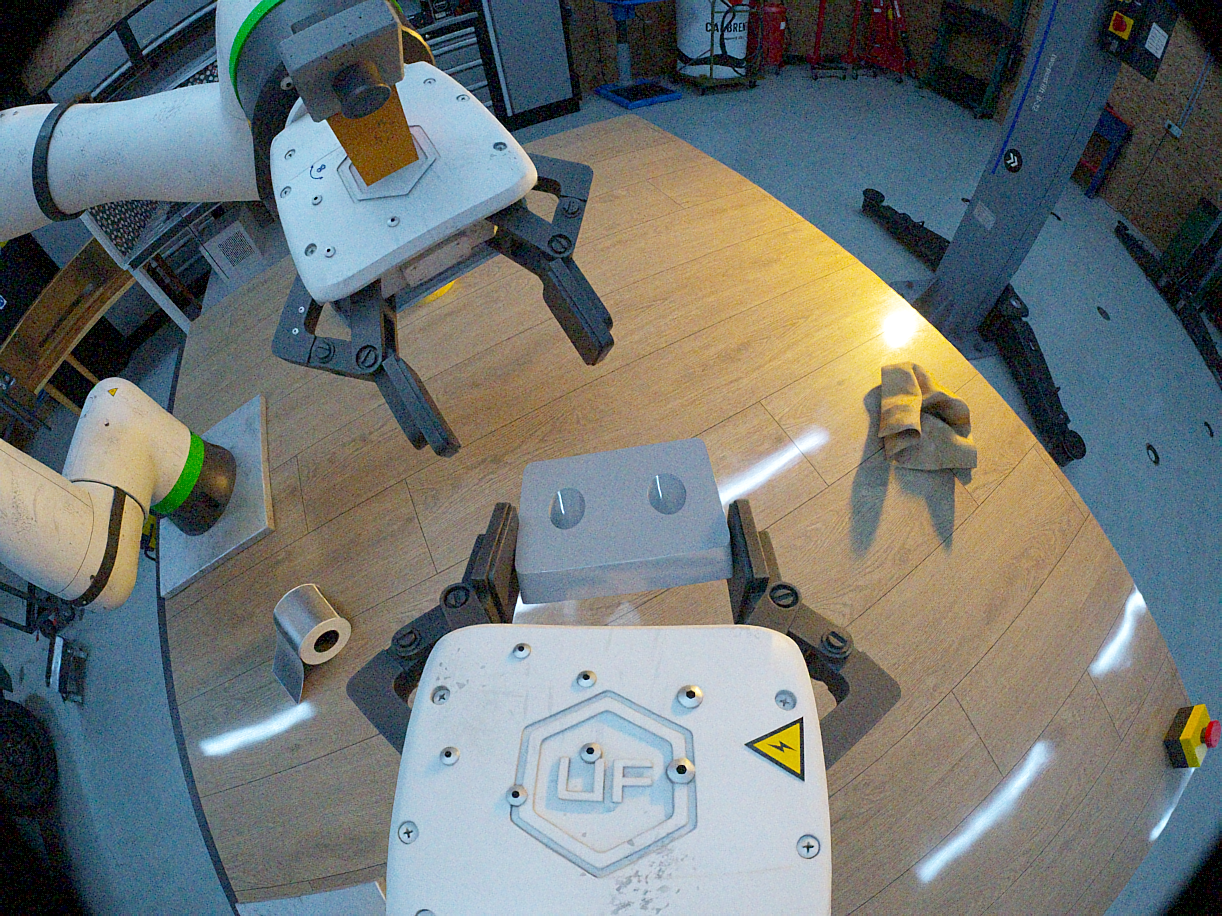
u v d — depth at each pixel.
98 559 0.272
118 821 0.748
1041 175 0.887
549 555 0.166
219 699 0.409
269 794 0.354
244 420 0.604
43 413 2.008
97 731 0.940
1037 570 0.421
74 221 1.265
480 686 0.098
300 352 0.151
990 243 1.172
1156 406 1.348
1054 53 0.581
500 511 0.167
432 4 1.775
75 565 0.240
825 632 0.126
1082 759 0.294
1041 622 0.390
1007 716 0.348
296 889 0.295
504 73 2.371
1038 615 0.395
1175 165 1.488
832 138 2.494
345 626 0.438
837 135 2.524
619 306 0.662
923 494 0.487
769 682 0.097
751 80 2.862
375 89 0.099
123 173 0.169
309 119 0.134
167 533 0.513
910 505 0.483
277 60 0.113
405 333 0.677
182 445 0.454
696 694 0.094
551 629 0.112
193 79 1.211
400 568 0.493
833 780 0.353
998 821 0.290
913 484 0.495
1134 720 0.293
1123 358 1.501
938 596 0.428
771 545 0.158
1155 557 1.030
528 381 0.607
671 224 0.758
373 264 0.139
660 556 0.159
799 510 0.493
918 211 2.049
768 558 0.153
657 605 0.457
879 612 0.429
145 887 0.618
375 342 0.151
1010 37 2.111
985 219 1.154
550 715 0.092
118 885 0.568
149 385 1.923
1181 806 0.504
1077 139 0.738
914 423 0.465
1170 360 1.478
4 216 0.103
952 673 0.385
